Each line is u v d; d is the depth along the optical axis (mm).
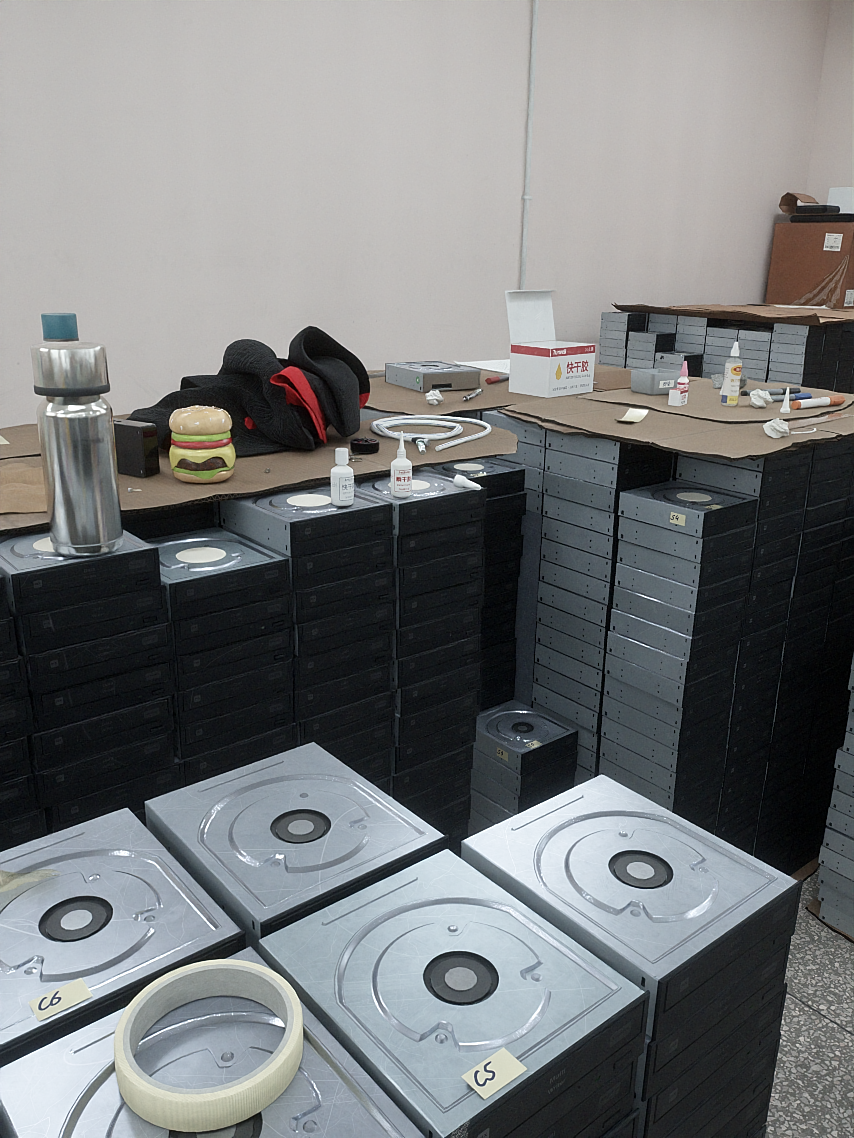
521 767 1687
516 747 1710
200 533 1180
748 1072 638
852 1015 1682
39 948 544
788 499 1631
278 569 1082
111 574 956
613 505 1620
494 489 1708
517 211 4710
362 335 4315
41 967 533
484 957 543
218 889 611
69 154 3342
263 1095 442
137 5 3359
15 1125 435
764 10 5507
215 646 1059
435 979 528
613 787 721
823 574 1778
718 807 1752
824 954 1828
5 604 897
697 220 5605
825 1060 1588
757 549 1607
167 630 1011
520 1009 507
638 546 1602
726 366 1832
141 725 1021
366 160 4099
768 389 1991
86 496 926
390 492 1229
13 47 3150
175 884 603
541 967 540
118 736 1006
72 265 3442
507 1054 478
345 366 1496
